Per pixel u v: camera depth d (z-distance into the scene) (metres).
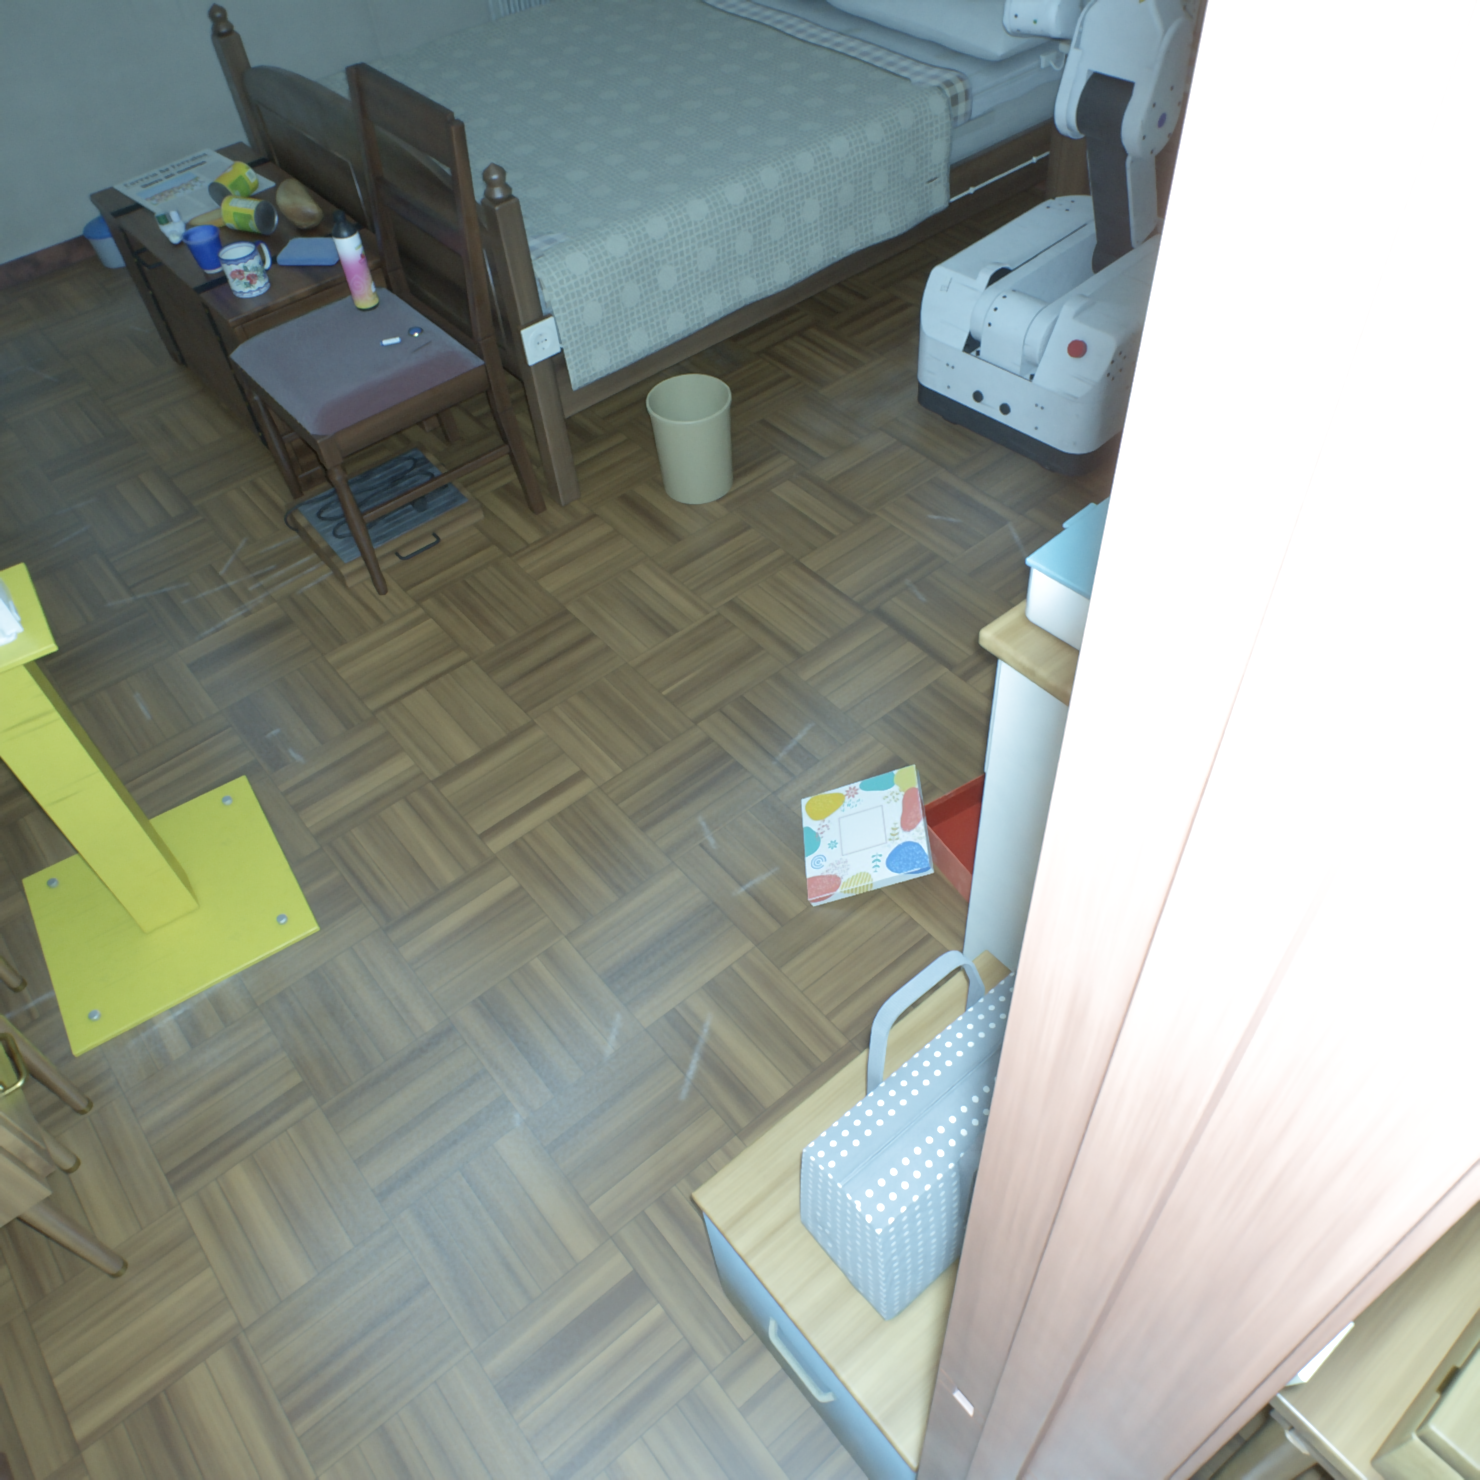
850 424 3.103
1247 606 0.227
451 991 2.094
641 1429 1.633
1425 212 0.155
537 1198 1.848
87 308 3.769
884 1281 1.236
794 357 3.323
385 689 2.587
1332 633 0.201
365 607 2.764
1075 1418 0.567
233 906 2.227
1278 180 0.180
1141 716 0.267
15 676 1.758
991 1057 1.246
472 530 2.922
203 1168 1.915
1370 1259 0.308
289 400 2.526
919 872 2.087
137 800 2.428
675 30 3.433
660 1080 1.961
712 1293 1.741
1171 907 0.277
